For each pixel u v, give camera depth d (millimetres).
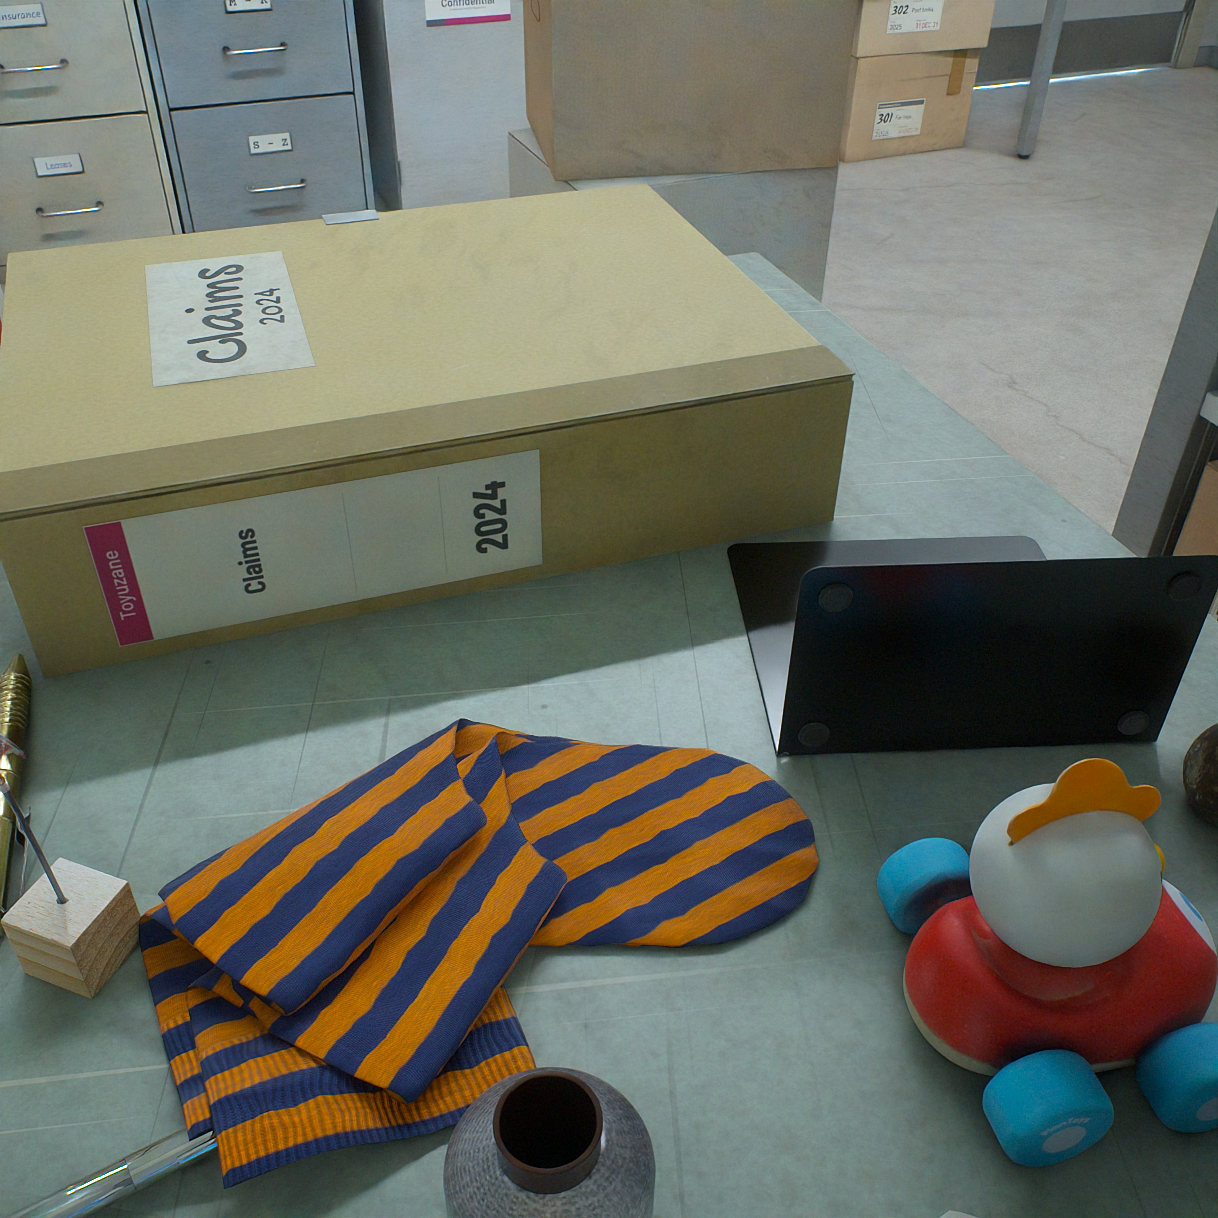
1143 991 321
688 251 615
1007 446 2344
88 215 2854
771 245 1898
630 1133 261
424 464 467
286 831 383
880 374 672
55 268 587
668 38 1665
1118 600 401
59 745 437
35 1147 320
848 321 2776
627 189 684
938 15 3465
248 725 447
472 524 491
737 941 375
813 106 1759
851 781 429
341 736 443
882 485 582
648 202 669
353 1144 311
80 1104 330
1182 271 3030
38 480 438
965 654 411
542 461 485
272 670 471
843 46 1715
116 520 437
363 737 443
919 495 576
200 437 464
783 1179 316
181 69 2749
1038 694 425
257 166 2931
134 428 468
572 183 1752
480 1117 263
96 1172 305
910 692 421
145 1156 308
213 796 419
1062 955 303
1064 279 2981
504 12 2945
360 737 443
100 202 2845
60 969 351
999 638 408
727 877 388
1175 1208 312
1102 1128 312
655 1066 341
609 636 490
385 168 3217
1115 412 2456
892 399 650
